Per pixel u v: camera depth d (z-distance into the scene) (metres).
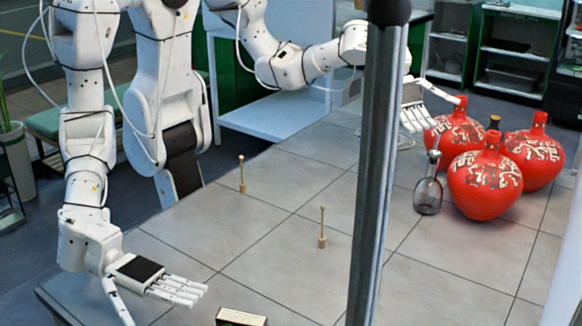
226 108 3.605
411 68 4.558
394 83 0.285
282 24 2.492
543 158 1.127
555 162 1.128
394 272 0.955
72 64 0.964
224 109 3.623
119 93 3.007
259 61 1.341
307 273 0.958
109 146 1.039
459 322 0.822
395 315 0.846
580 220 0.673
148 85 1.179
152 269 0.807
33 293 1.930
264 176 1.328
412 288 0.910
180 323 0.832
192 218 1.141
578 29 3.344
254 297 0.896
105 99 2.908
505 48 3.970
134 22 1.124
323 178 1.315
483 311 0.843
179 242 1.054
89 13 0.913
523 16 3.708
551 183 1.271
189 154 1.346
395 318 0.839
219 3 1.264
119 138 3.071
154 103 1.182
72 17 0.920
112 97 2.939
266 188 1.268
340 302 0.881
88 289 0.906
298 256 1.008
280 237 1.070
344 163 1.395
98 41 0.962
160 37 1.110
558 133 3.463
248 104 3.380
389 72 0.280
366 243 0.350
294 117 3.146
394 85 0.286
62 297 0.882
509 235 1.056
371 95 0.294
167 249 1.030
